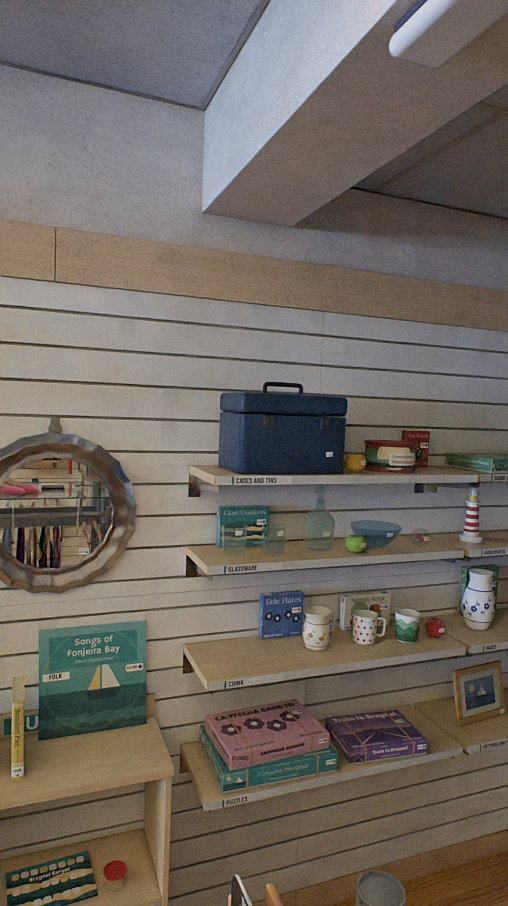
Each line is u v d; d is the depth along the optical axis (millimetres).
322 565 1764
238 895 633
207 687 1623
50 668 1714
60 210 1651
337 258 1976
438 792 2327
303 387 1954
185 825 1943
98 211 1688
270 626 1941
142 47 1468
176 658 1878
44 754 1624
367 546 1952
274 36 1258
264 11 1315
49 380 1676
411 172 1820
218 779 1703
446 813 2353
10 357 1623
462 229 2148
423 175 1839
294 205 1694
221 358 1855
